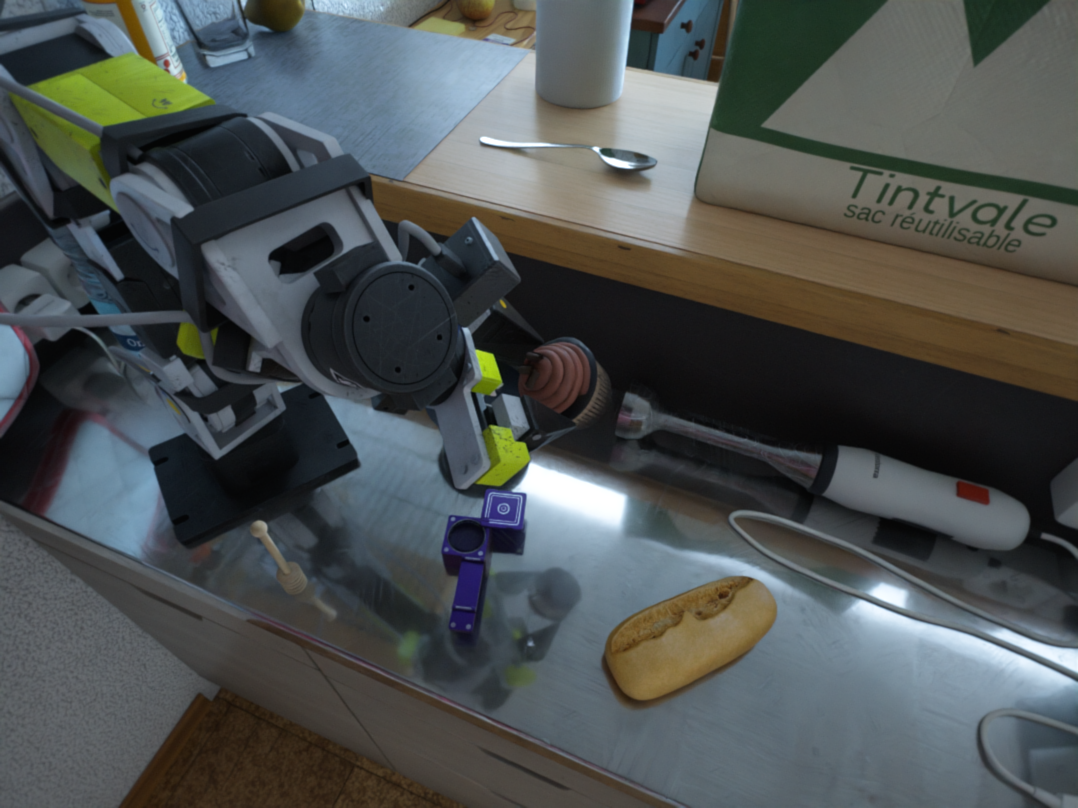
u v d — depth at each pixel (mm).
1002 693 527
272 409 613
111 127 286
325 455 659
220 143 288
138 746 1170
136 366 646
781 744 500
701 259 555
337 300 266
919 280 541
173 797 1237
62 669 955
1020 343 497
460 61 806
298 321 289
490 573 588
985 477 623
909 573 594
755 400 666
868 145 508
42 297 703
